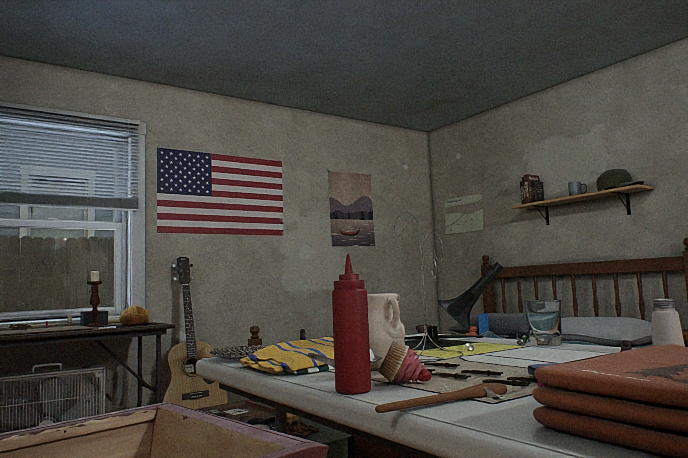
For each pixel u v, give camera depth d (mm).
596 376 523
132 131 3327
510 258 4062
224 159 3679
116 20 2648
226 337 3546
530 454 514
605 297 3446
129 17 2624
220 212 3619
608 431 503
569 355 1092
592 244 3529
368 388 801
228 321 3566
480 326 3463
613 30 2965
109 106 3283
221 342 3522
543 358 1062
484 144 4303
